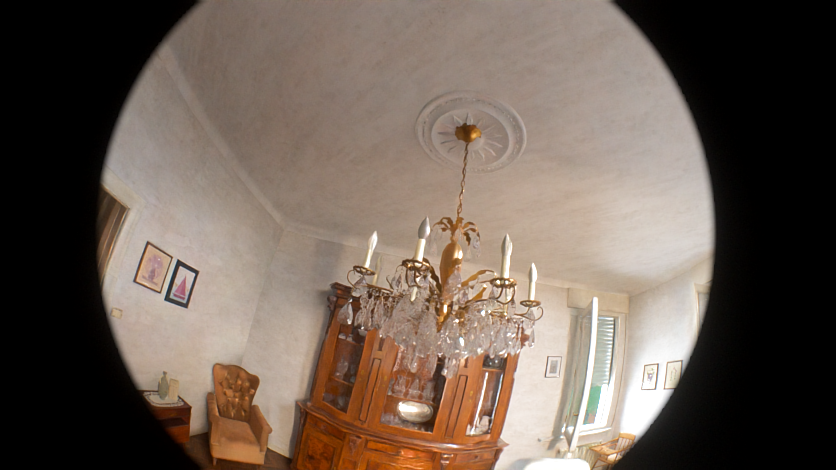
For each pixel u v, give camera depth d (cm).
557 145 123.0
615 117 89.6
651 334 202.2
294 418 226.6
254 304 281.7
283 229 332.1
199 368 174.2
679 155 81.7
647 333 211.0
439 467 164.5
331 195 239.5
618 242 185.1
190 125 138.4
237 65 109.6
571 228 190.8
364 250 320.2
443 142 146.4
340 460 167.3
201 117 146.7
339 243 324.7
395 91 121.6
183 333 157.7
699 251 138.9
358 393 206.9
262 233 283.3
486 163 152.3
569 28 62.8
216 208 196.2
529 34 73.5
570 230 193.8
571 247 218.5
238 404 191.9
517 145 132.9
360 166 189.2
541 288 293.4
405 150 163.2
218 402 173.6
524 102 106.6
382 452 174.3
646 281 236.4
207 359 188.8
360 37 93.7
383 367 218.5
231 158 200.3
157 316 127.2
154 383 108.7
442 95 117.1
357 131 155.4
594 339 190.5
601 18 50.9
